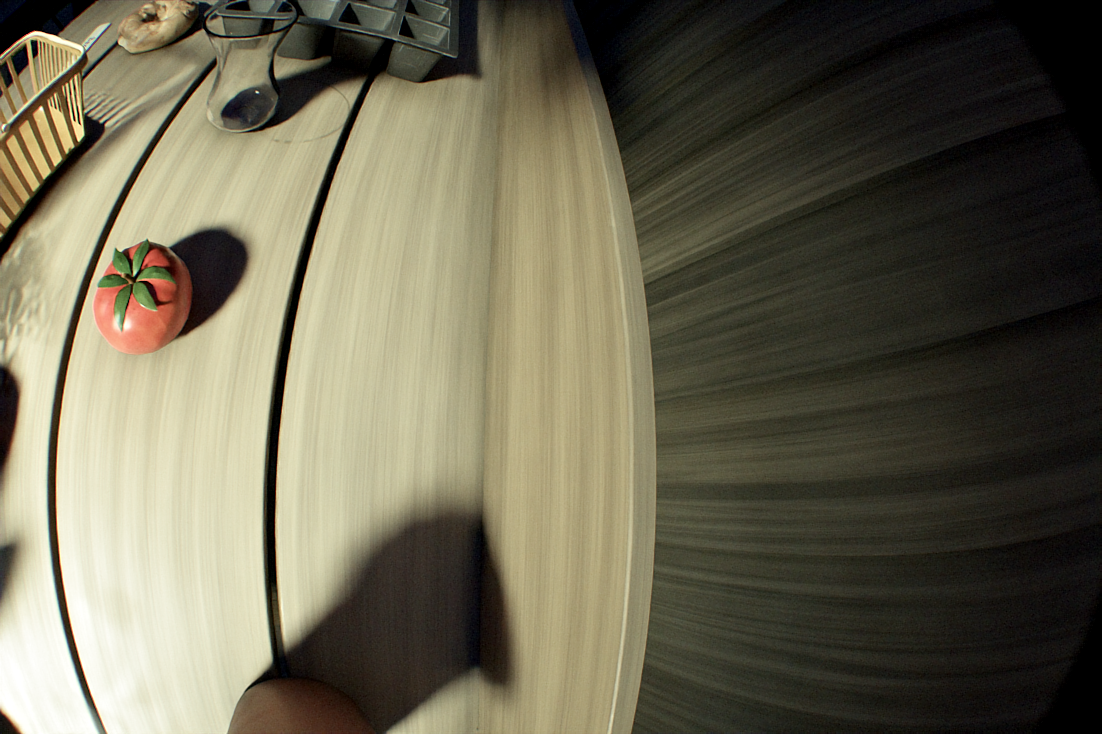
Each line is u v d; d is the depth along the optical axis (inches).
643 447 5.46
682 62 8.89
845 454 5.37
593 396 6.18
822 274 6.01
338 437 7.56
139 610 4.36
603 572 5.37
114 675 3.37
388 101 9.43
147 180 5.43
